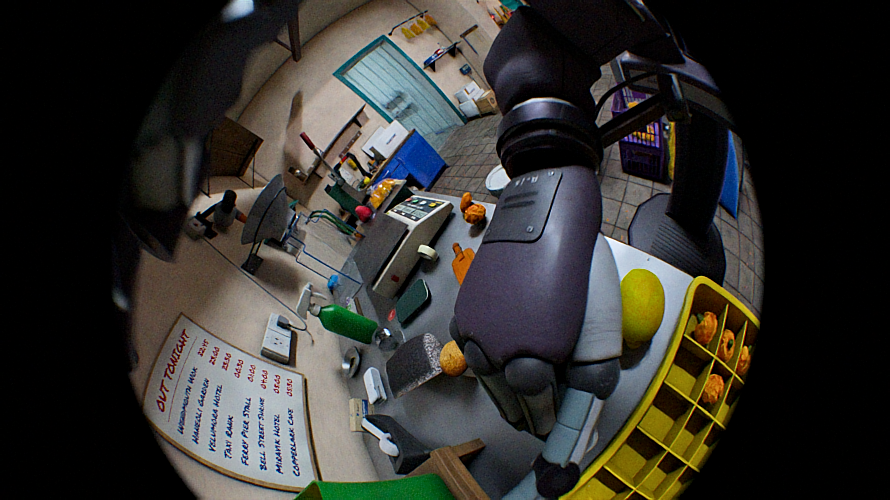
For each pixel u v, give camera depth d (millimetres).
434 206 568
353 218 2872
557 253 59
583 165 71
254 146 1202
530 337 54
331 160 2406
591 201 63
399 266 542
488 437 244
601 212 65
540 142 75
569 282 54
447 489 146
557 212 65
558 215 64
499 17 2360
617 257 233
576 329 52
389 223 607
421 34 2089
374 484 115
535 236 66
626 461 90
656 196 546
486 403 279
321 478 223
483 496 129
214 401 162
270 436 219
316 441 305
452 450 192
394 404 401
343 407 466
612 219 917
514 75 77
